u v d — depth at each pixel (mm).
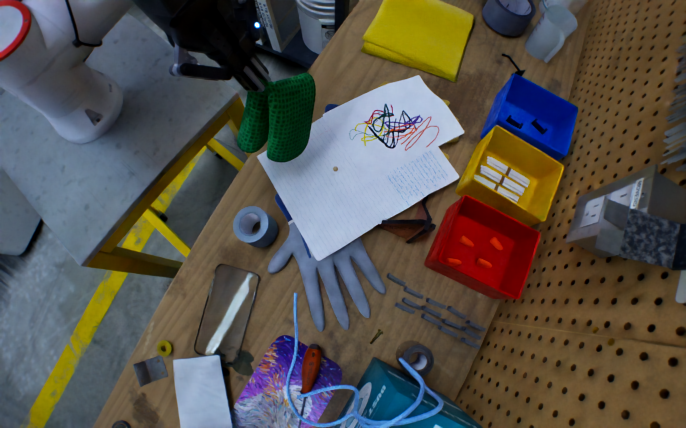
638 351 235
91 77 496
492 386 417
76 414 1192
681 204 248
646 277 262
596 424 236
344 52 617
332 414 466
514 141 508
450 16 614
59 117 482
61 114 476
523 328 423
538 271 459
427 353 443
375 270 508
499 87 606
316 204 521
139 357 478
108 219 514
